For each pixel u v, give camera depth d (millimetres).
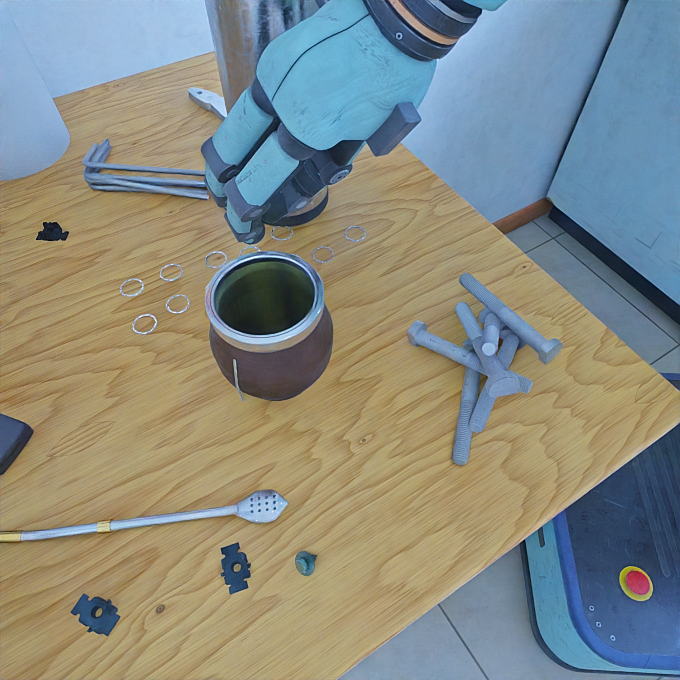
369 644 302
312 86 258
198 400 391
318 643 302
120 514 343
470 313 407
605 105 1197
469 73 996
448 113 1045
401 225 497
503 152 1250
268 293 392
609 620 742
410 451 369
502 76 1053
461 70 979
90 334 425
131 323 431
